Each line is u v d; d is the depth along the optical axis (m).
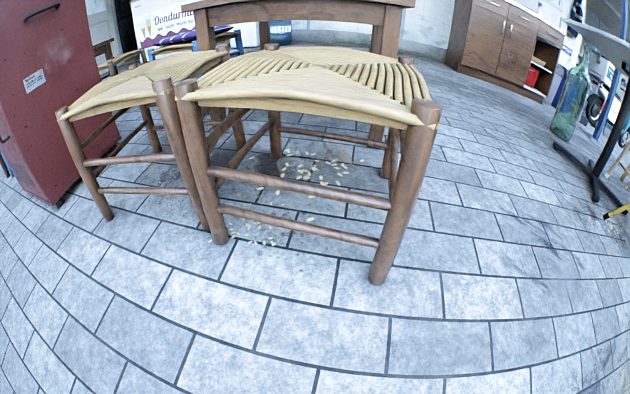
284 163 0.653
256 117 0.867
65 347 0.256
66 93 0.453
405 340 0.327
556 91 1.573
